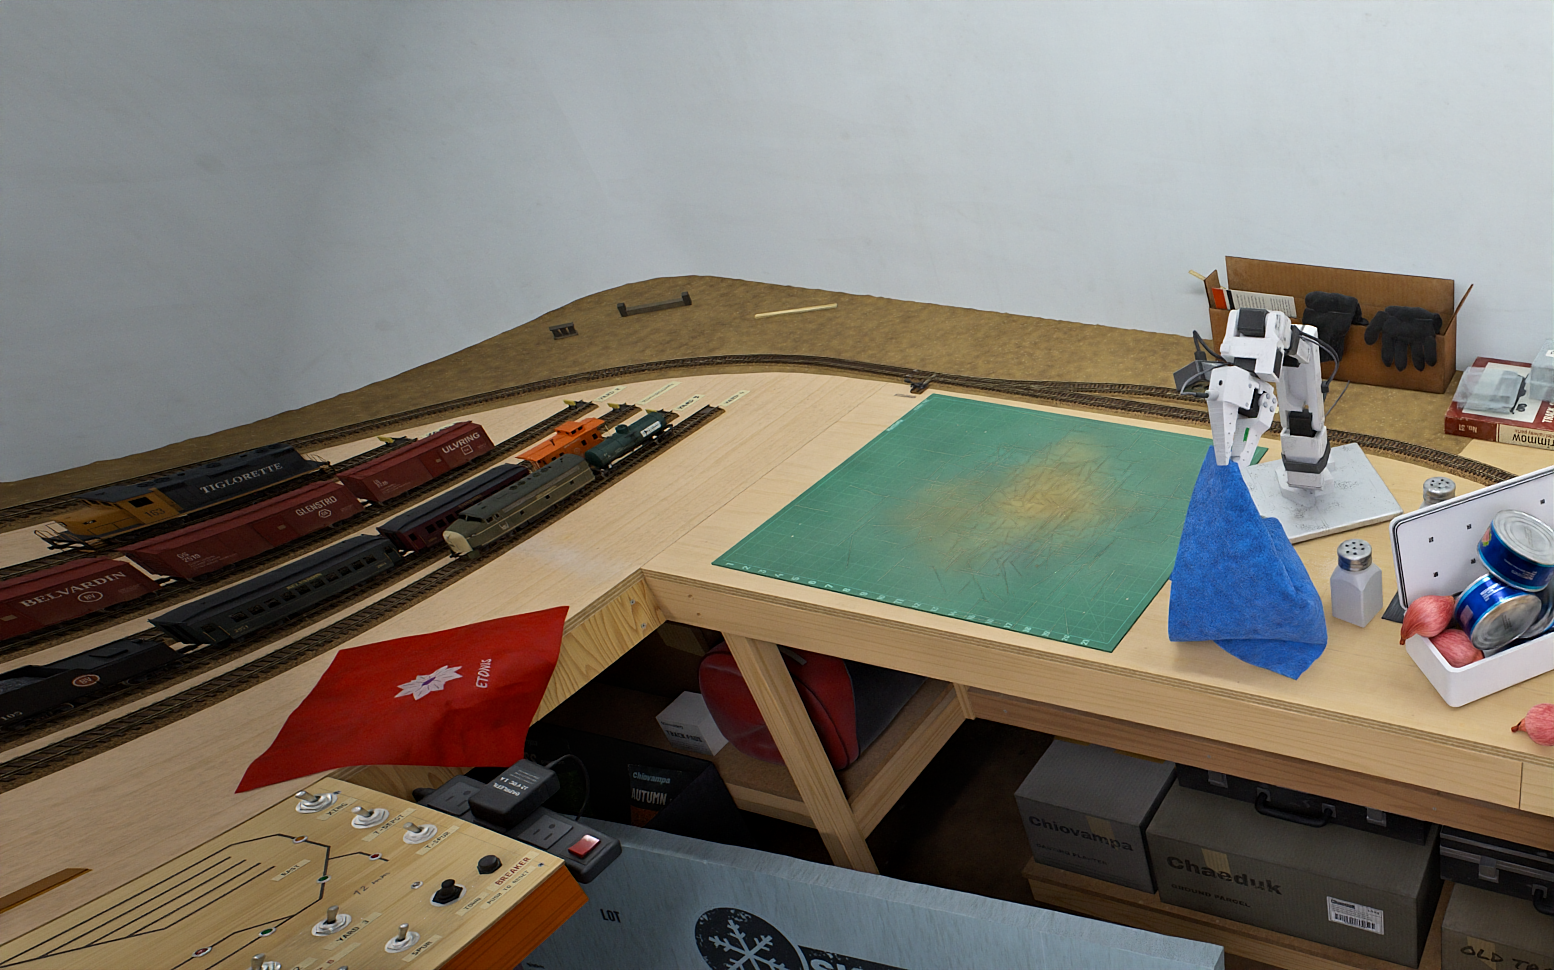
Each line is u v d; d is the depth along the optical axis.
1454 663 1.209
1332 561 1.421
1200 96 1.676
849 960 1.657
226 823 1.170
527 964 1.848
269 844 1.160
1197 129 1.707
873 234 2.017
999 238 1.937
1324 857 1.965
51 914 1.115
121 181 1.671
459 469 1.658
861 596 1.395
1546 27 1.474
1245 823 2.029
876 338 1.966
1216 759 1.872
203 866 1.143
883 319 2.026
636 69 1.973
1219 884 2.053
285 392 1.793
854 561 1.453
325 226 1.806
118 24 1.670
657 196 2.113
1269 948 2.113
